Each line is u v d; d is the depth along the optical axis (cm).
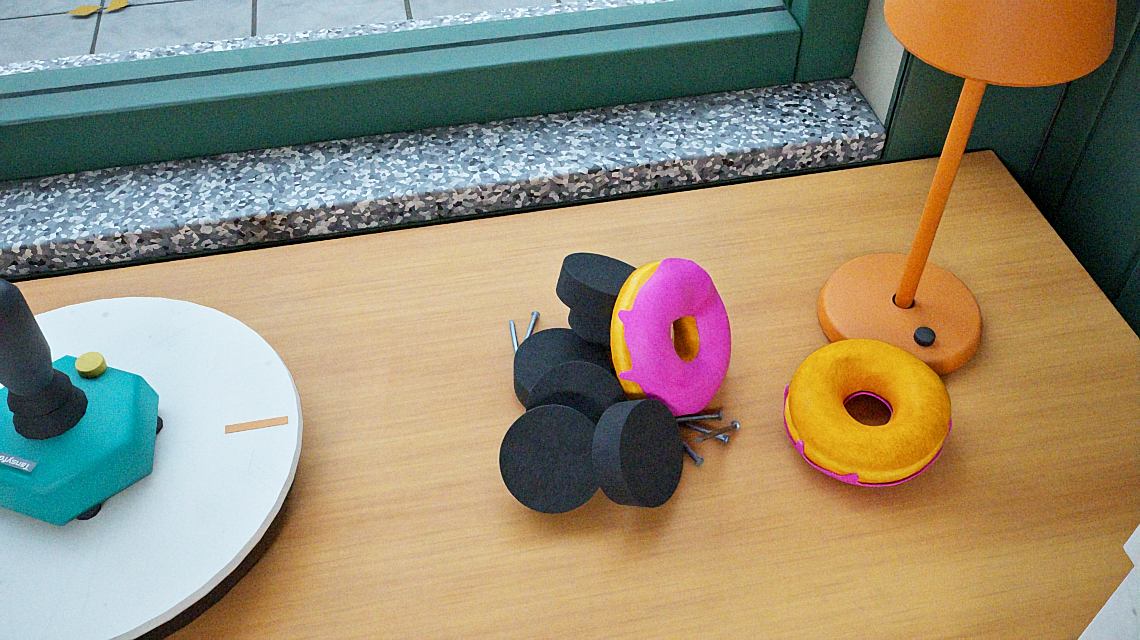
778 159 84.9
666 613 57.9
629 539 61.2
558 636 57.0
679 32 85.4
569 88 85.3
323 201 79.4
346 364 70.7
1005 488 63.5
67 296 75.3
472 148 83.8
